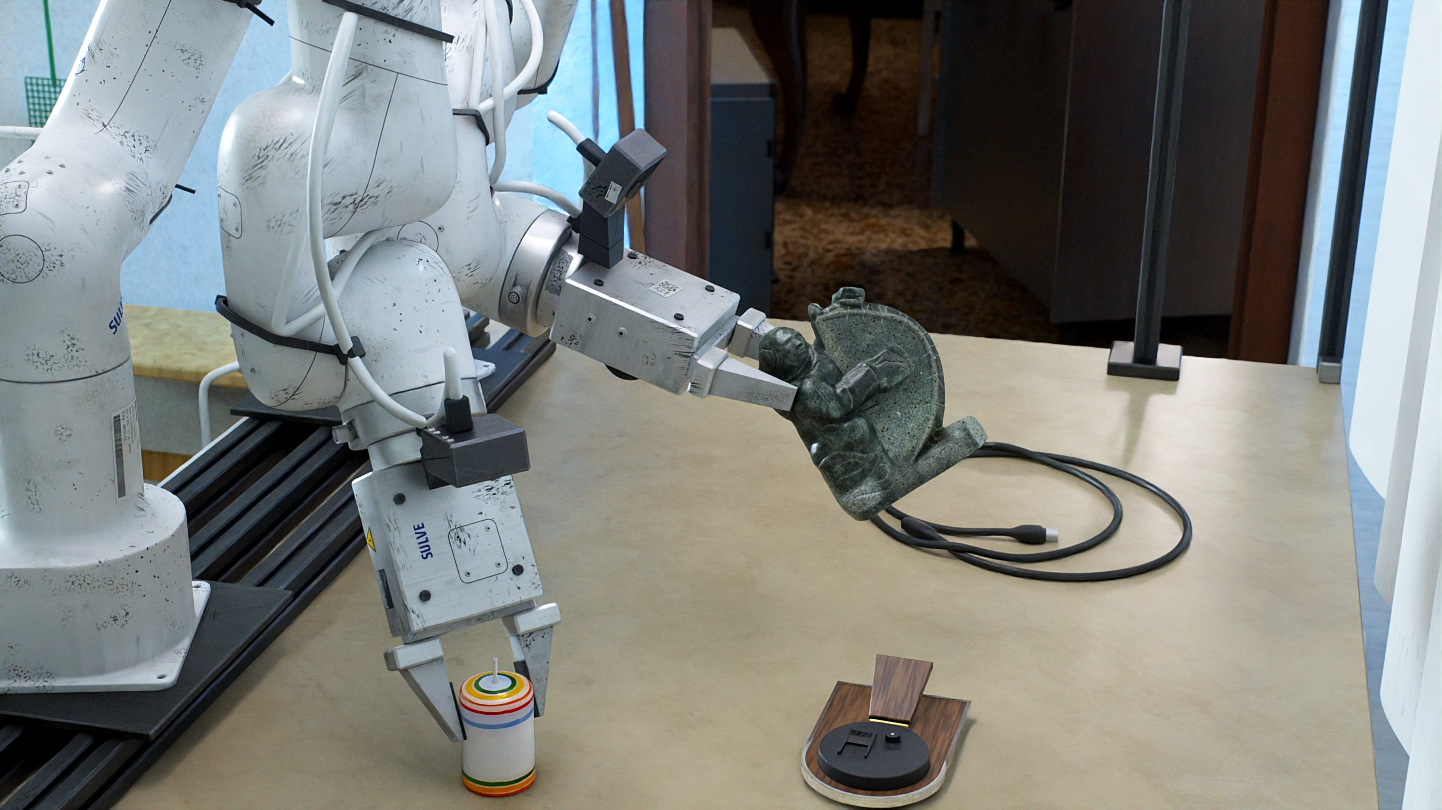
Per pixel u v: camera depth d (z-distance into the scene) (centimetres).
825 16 808.7
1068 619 133.2
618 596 135.6
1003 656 128.4
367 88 105.9
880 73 710.9
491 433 105.2
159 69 118.8
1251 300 286.9
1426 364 129.5
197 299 272.8
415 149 108.0
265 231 105.7
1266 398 171.1
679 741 118.4
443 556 111.6
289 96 106.2
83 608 114.3
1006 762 116.6
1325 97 254.2
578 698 122.9
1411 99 147.8
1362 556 245.4
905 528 145.0
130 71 118.7
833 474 123.7
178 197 268.3
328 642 129.1
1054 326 462.0
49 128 119.7
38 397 111.9
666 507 149.0
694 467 156.0
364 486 112.2
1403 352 148.0
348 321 109.5
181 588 119.2
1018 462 157.7
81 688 115.5
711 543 143.4
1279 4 272.5
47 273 109.4
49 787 108.1
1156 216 172.6
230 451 151.3
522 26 148.7
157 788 113.1
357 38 105.0
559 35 148.2
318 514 139.8
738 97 406.0
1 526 116.3
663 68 296.4
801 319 464.5
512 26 149.9
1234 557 142.3
